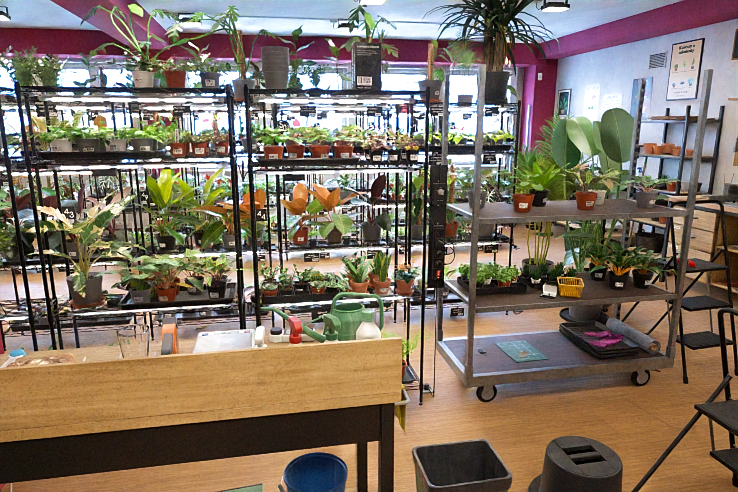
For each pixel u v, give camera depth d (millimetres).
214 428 1423
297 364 1401
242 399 1393
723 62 5471
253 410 1406
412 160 2838
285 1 5538
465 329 4274
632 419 2963
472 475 2059
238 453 1452
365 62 2738
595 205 3285
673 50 6102
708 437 2792
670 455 2640
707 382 3388
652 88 6480
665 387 3324
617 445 2723
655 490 2387
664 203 6031
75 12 4957
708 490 2387
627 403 3134
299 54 7743
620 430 2857
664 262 3560
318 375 1419
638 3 5654
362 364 1437
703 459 2608
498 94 4226
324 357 1411
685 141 5469
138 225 8219
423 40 8037
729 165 5455
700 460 2600
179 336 4141
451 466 2034
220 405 1385
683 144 5475
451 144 4390
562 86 8414
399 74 8623
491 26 4223
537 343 3477
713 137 5634
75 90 2659
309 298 2871
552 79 8560
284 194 6244
